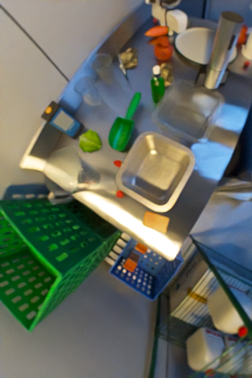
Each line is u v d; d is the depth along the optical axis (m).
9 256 0.526
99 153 0.510
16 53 0.275
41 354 0.290
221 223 1.133
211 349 0.379
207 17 1.290
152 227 0.434
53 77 0.419
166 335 0.624
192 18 0.498
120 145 0.492
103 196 0.488
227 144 0.415
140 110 0.495
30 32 0.266
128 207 0.464
